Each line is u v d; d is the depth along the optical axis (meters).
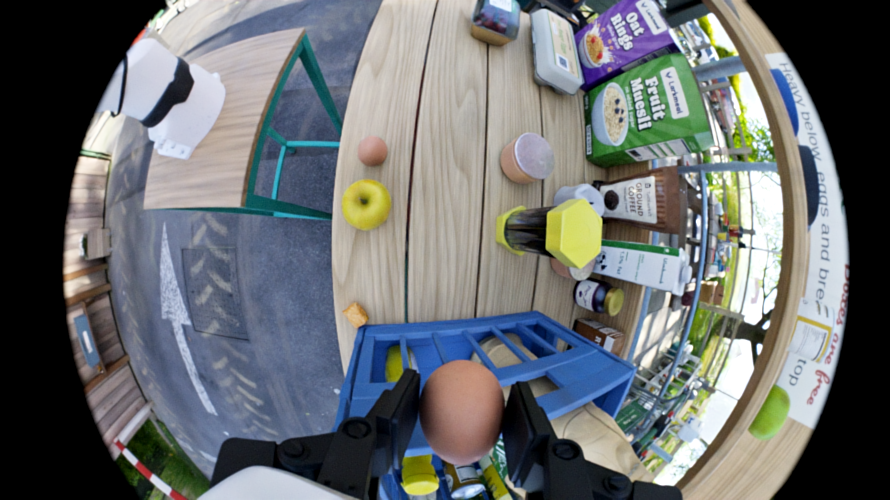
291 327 1.004
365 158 0.252
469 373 0.091
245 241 0.852
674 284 0.217
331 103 0.477
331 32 0.719
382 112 0.279
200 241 0.731
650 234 0.330
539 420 0.061
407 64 0.269
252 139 0.212
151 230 0.504
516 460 0.058
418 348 0.346
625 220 0.341
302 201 0.929
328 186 0.958
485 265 0.368
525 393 0.080
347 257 0.304
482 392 0.082
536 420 0.061
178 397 0.655
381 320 0.334
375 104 0.273
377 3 0.728
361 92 0.261
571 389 0.179
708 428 15.433
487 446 0.068
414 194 0.317
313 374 1.076
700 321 3.165
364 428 0.053
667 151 0.231
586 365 0.219
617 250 0.329
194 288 0.745
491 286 0.377
